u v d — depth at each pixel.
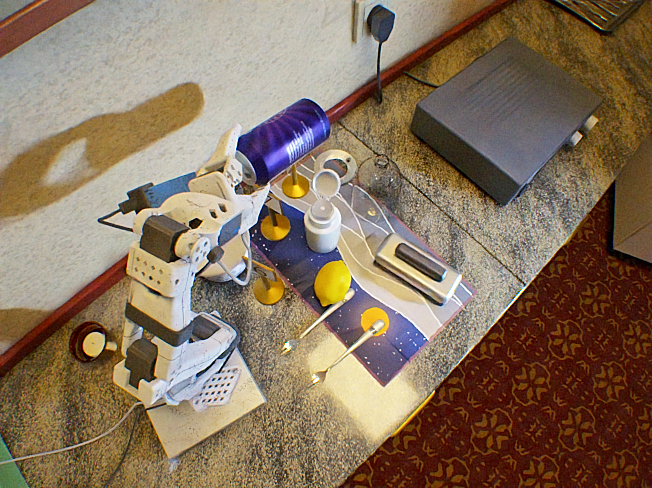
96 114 0.426
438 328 0.621
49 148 0.409
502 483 1.270
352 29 0.643
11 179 0.397
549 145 0.671
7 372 0.581
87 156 0.456
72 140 0.425
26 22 0.288
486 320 0.627
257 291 0.638
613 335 1.481
